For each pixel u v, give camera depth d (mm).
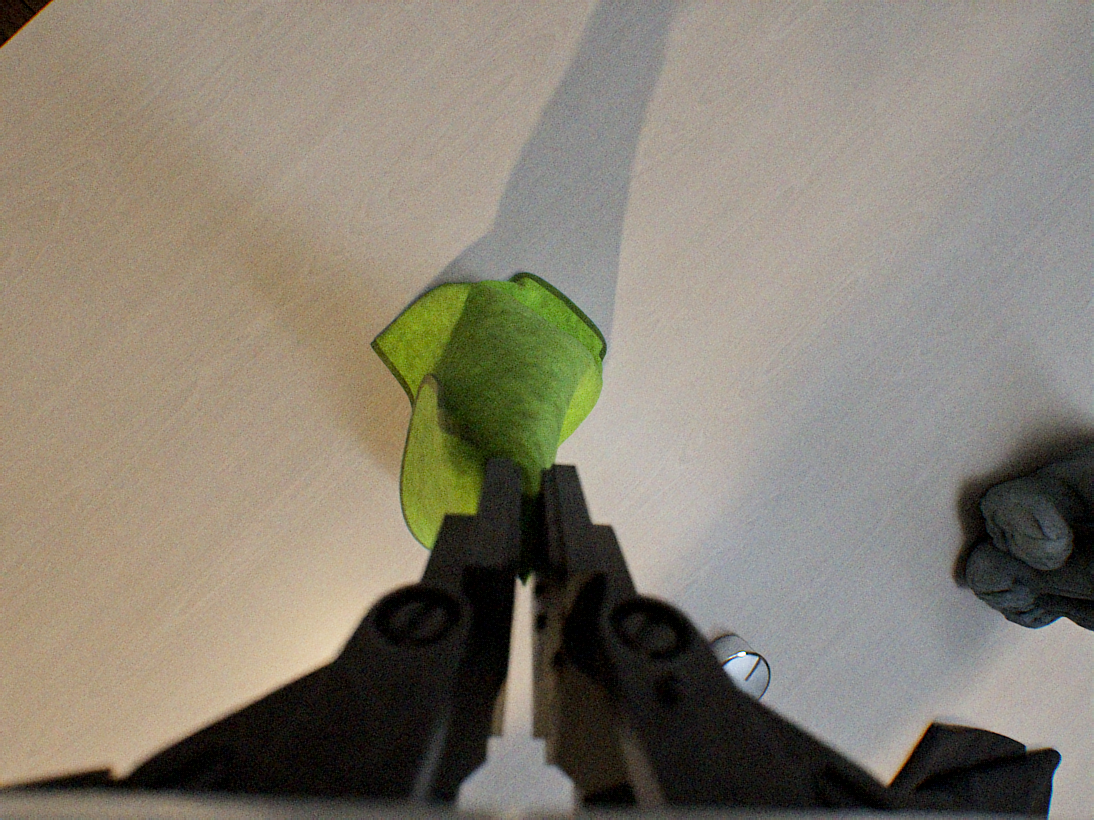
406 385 268
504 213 266
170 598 264
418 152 253
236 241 243
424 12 243
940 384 344
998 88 315
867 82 296
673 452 311
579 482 82
